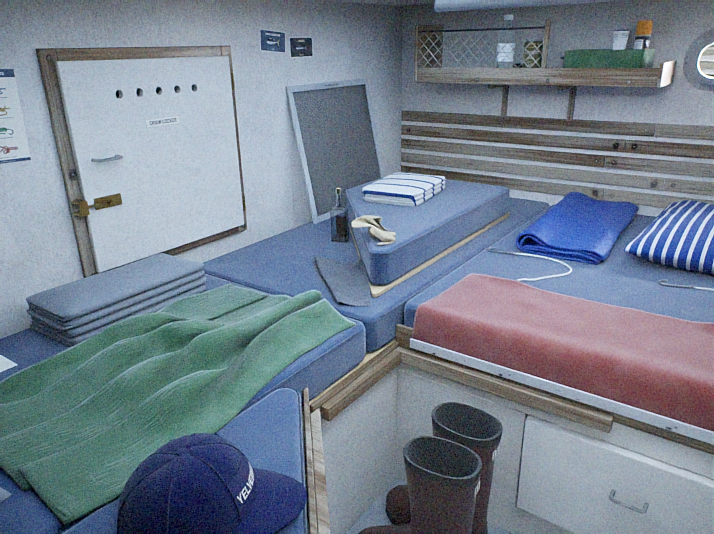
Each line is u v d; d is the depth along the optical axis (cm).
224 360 117.7
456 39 237.0
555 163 228.7
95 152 145.3
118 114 148.3
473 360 134.5
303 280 161.1
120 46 148.8
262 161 197.6
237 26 177.6
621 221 195.8
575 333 128.9
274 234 209.8
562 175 227.8
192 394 101.1
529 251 177.4
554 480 132.1
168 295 144.6
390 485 163.0
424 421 152.4
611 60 190.4
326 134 215.8
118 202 152.7
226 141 178.6
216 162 177.1
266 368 116.4
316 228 206.2
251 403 107.5
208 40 170.1
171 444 82.3
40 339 131.6
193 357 115.3
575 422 126.4
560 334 128.4
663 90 199.8
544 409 126.0
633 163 211.6
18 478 88.5
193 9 163.9
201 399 102.3
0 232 134.4
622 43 196.8
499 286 153.8
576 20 209.0
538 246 175.8
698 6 187.3
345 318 136.5
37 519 81.5
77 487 86.2
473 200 194.8
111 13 145.2
